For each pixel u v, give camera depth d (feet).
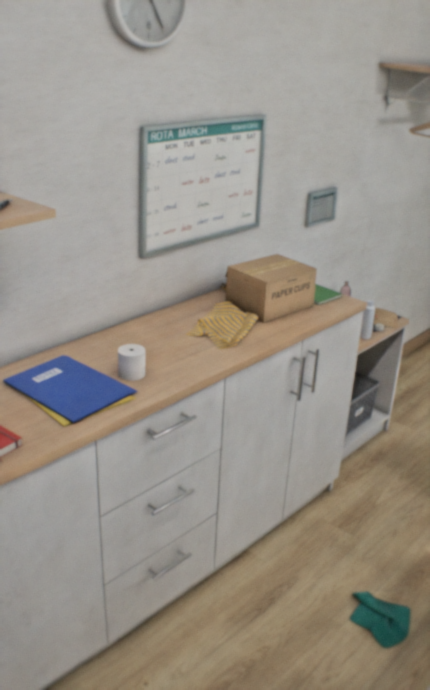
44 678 6.301
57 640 6.268
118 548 6.516
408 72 10.727
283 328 7.762
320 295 8.629
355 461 10.575
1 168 6.023
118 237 7.344
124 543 6.561
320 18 8.640
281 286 7.857
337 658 7.121
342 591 8.058
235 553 8.526
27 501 5.439
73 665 6.578
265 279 7.749
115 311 7.662
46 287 6.845
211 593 7.980
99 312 7.489
